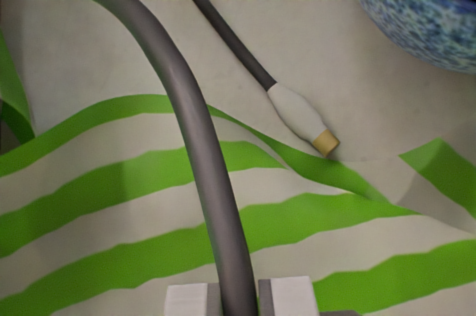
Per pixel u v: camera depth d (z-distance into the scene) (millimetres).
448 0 265
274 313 122
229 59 347
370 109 345
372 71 347
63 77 346
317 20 350
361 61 348
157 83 346
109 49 347
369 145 343
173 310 125
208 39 348
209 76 346
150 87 345
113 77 346
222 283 130
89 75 346
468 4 264
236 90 346
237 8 350
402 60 348
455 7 266
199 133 135
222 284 130
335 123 344
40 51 347
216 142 135
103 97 345
